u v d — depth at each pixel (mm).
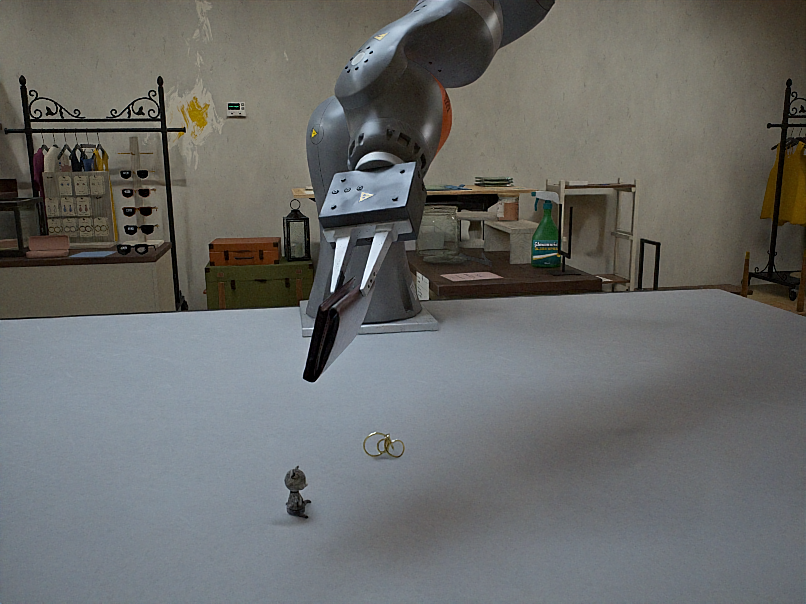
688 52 5558
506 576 595
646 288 5799
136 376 1137
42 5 4748
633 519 684
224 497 736
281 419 948
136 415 968
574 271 2445
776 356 1204
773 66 5699
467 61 996
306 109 5168
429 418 946
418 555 627
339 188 822
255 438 886
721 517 686
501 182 4852
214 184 5168
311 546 644
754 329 1382
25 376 1143
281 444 868
